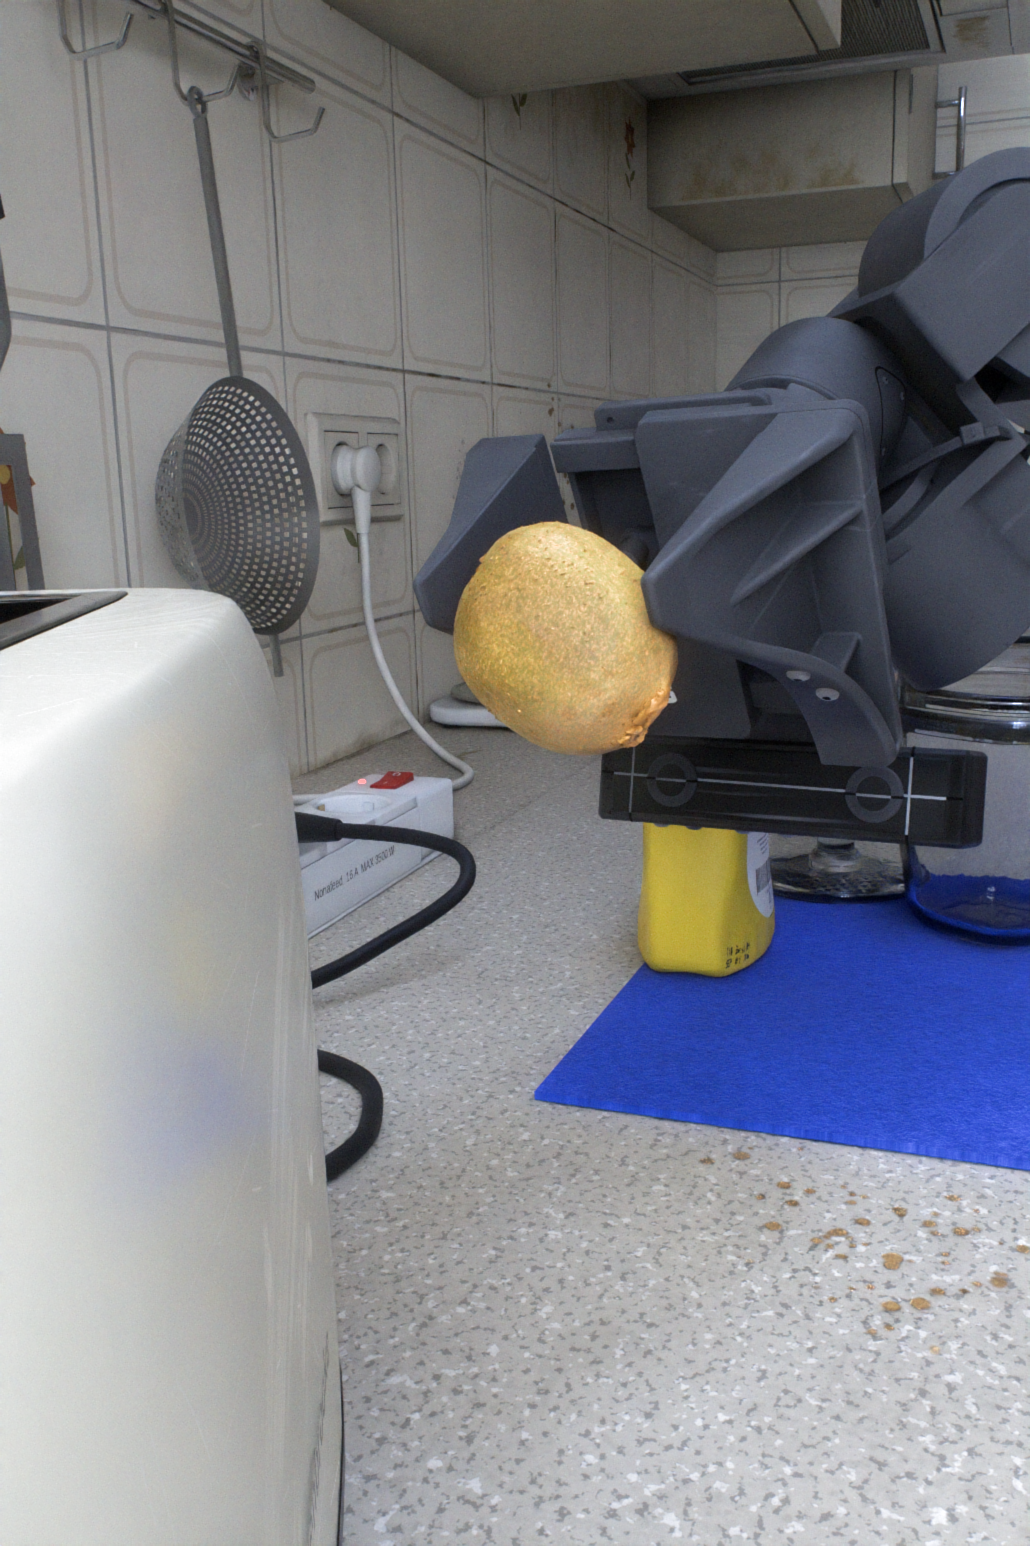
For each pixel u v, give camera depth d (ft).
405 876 2.473
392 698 3.847
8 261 2.356
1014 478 1.462
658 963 1.899
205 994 0.487
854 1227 1.296
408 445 3.864
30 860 0.360
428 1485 0.979
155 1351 0.395
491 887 2.407
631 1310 1.177
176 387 2.826
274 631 2.743
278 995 0.687
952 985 1.857
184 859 0.485
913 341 1.399
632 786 1.551
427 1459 1.005
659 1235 1.292
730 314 7.278
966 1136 1.438
